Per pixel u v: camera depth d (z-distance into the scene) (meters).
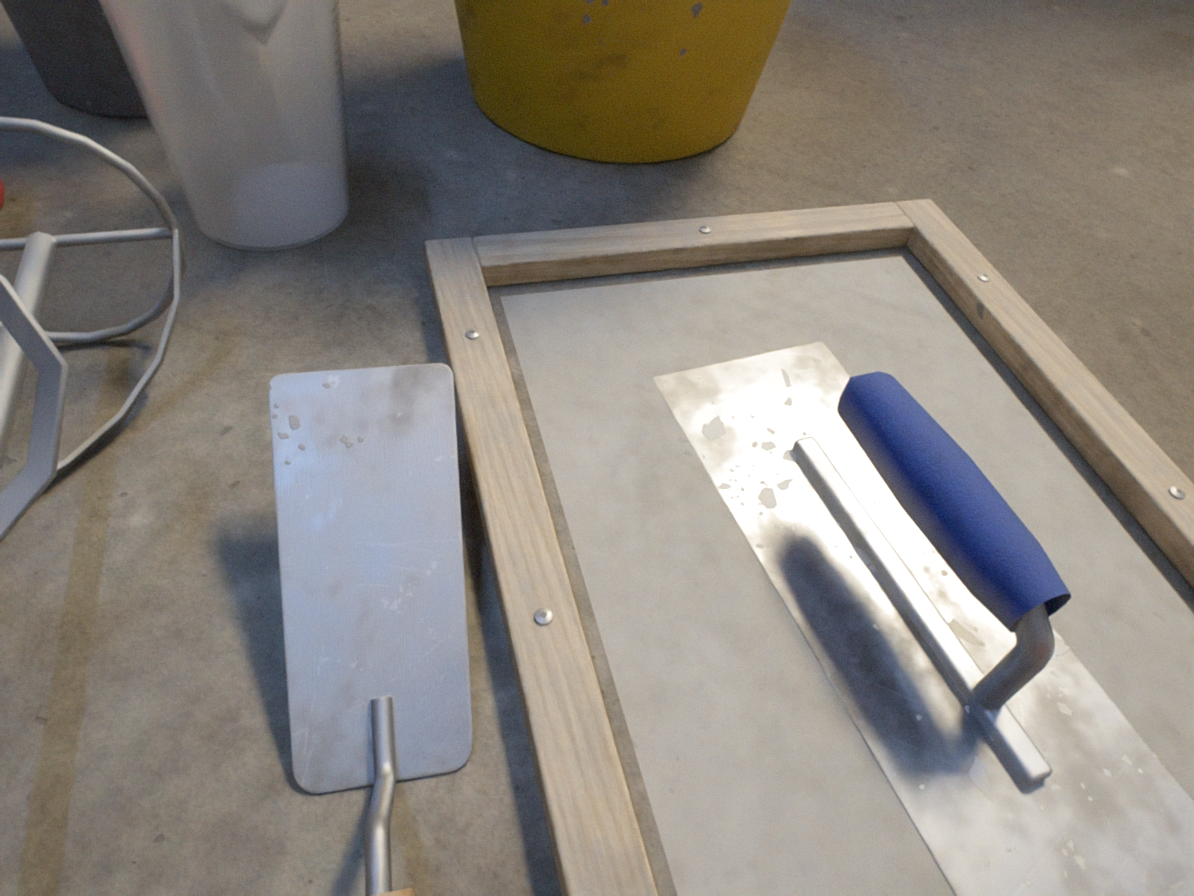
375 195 0.550
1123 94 0.760
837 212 0.551
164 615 0.338
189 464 0.390
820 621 0.361
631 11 0.503
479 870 0.285
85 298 0.459
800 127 0.664
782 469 0.418
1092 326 0.522
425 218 0.537
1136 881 0.300
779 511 0.400
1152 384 0.489
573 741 0.300
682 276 0.520
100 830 0.284
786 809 0.307
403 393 0.355
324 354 0.446
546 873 0.287
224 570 0.354
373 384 0.355
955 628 0.364
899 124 0.682
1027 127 0.699
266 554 0.361
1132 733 0.338
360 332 0.460
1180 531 0.393
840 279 0.530
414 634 0.321
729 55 0.551
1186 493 0.408
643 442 0.422
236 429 0.406
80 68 0.555
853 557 0.385
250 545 0.363
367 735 0.305
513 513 0.365
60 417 0.286
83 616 0.335
